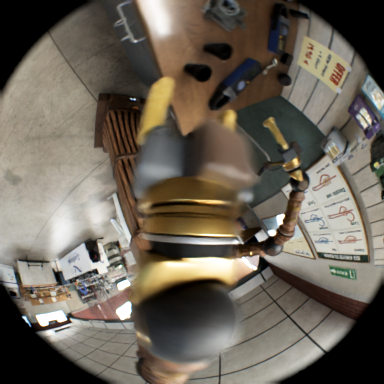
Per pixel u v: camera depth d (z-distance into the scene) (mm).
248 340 827
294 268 1235
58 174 935
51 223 1307
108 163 1346
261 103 655
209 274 63
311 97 309
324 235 587
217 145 56
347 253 341
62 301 2477
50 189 956
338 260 425
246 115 871
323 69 156
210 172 55
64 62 256
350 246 320
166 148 68
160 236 56
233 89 302
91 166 1208
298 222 898
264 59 249
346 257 346
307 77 256
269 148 859
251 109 777
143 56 284
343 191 361
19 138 314
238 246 562
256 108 726
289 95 420
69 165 980
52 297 2030
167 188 61
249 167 64
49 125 535
